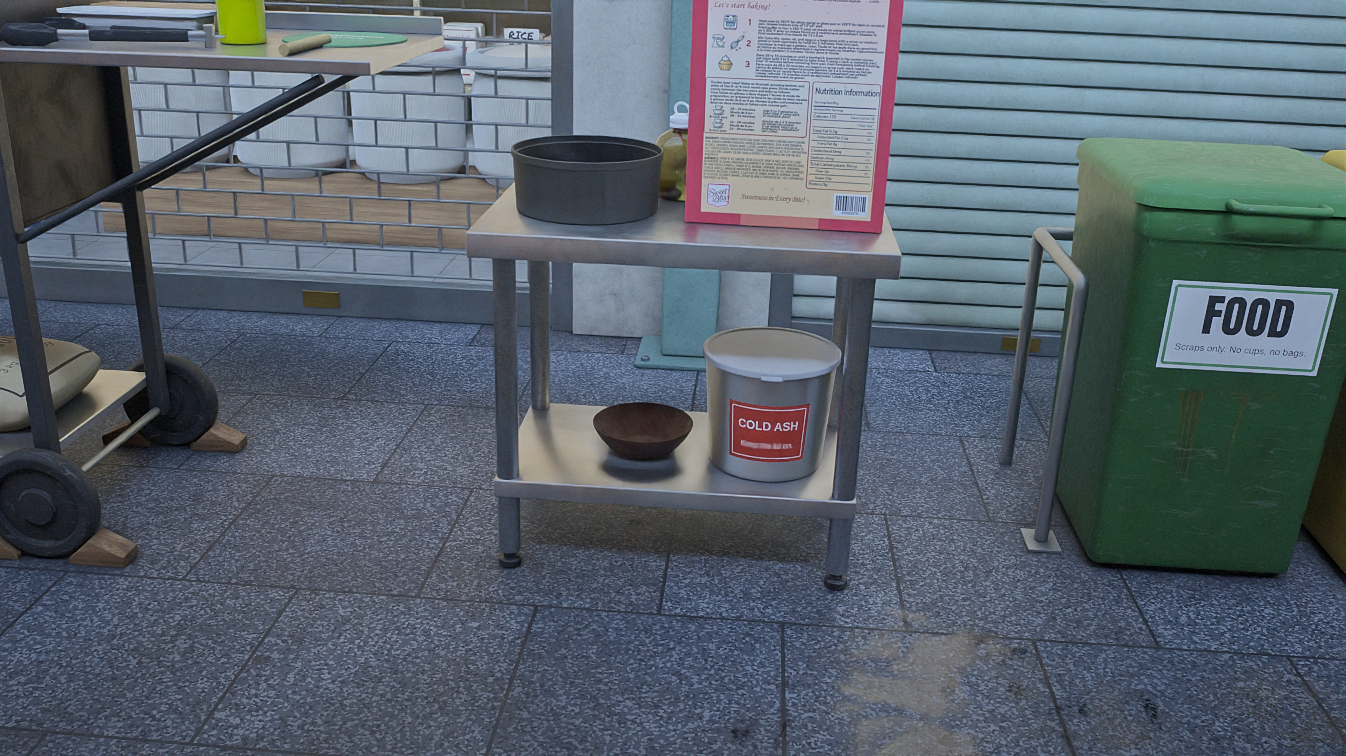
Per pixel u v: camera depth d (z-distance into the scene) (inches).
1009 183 118.84
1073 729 66.38
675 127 79.27
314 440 98.82
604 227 73.31
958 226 120.61
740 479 79.49
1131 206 74.91
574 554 82.77
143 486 90.06
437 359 117.40
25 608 74.09
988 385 115.69
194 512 86.53
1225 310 74.96
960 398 112.28
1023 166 118.15
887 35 69.80
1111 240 79.68
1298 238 72.65
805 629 74.97
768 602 77.79
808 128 72.21
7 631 71.70
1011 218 119.99
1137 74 114.01
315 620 74.06
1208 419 77.92
